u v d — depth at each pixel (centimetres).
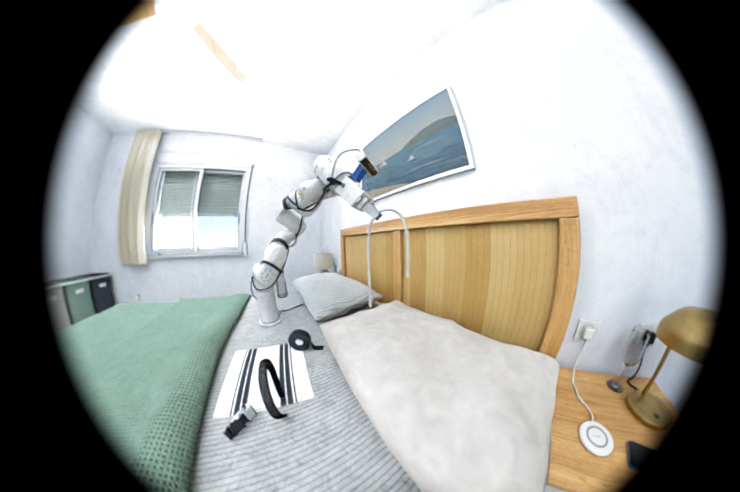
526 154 31.9
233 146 107.8
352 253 122.9
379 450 10.4
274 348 35.2
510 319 35.9
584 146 14.8
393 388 16.9
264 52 32.6
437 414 11.2
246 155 122.7
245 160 123.1
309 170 190.8
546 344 23.1
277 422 12.0
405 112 74.8
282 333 45.1
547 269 27.9
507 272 38.6
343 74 72.8
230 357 23.6
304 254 190.3
